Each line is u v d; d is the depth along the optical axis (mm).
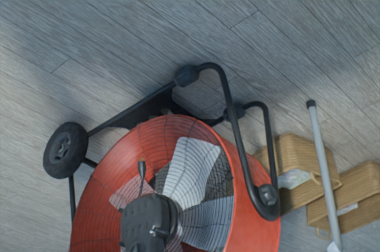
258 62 1511
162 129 1612
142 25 1384
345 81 1586
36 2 1309
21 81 1584
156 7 1329
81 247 1600
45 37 1420
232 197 1208
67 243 2782
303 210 2425
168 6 1326
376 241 2862
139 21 1371
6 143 1894
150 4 1320
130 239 1362
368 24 1370
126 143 1653
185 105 1692
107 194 1711
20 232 2658
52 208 2384
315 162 1806
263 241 1267
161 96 1591
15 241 2777
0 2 1306
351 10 1328
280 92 1634
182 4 1320
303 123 1785
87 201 1660
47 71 1544
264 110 1562
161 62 1512
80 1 1309
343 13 1338
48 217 2476
